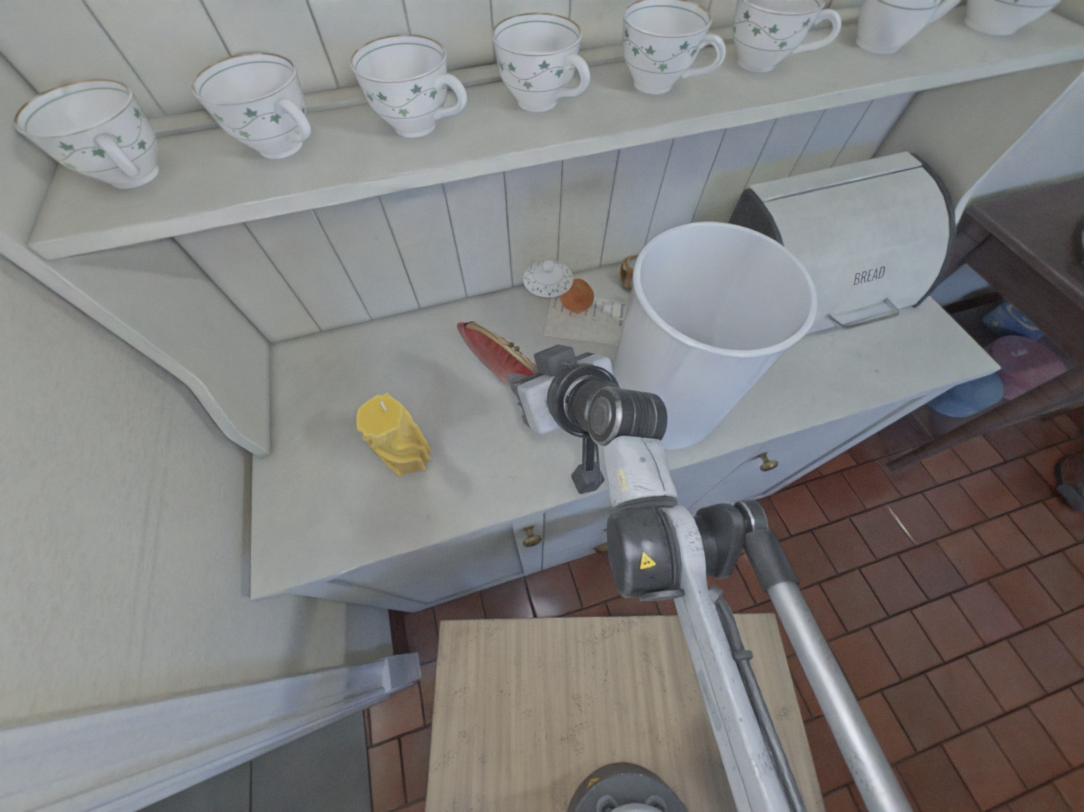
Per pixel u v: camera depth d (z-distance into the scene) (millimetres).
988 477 1548
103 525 433
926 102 718
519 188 656
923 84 494
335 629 867
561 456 665
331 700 765
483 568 1030
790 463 1060
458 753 541
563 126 440
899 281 730
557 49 448
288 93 372
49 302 440
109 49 403
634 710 561
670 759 537
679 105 457
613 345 767
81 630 385
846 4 568
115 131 351
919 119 735
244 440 617
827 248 677
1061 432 1631
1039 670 1263
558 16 428
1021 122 615
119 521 452
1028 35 528
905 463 1494
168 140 433
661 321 447
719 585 1381
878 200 696
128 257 478
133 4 384
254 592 575
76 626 382
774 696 567
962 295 1691
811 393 716
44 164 402
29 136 335
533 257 785
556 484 643
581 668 584
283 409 709
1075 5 540
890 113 747
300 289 694
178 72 431
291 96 376
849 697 189
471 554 845
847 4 568
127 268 472
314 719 686
